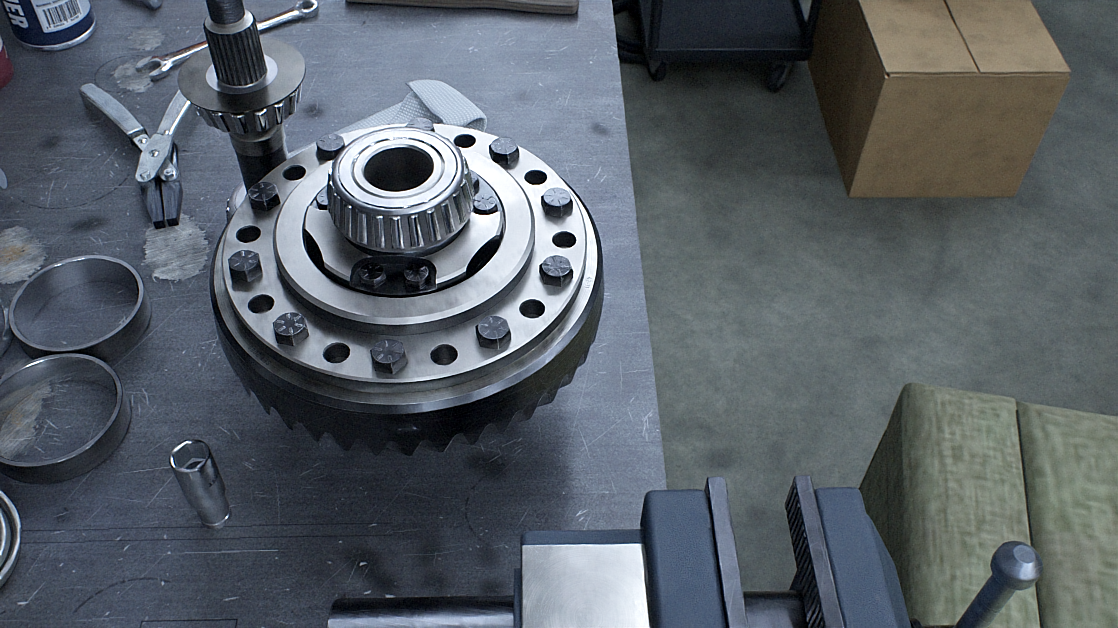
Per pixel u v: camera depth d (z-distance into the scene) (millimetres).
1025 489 1154
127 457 623
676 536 442
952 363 1841
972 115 1965
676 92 2327
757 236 2037
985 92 1925
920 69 1898
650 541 442
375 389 505
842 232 2049
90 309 697
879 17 2004
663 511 450
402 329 515
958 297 1943
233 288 536
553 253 557
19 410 643
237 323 535
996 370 1833
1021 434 1217
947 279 1973
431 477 618
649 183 2130
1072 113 2308
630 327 697
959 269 1990
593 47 901
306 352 510
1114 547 1101
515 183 576
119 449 626
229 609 562
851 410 1770
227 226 589
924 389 1247
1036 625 1050
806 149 2209
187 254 732
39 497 604
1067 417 1216
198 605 563
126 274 700
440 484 615
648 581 444
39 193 769
